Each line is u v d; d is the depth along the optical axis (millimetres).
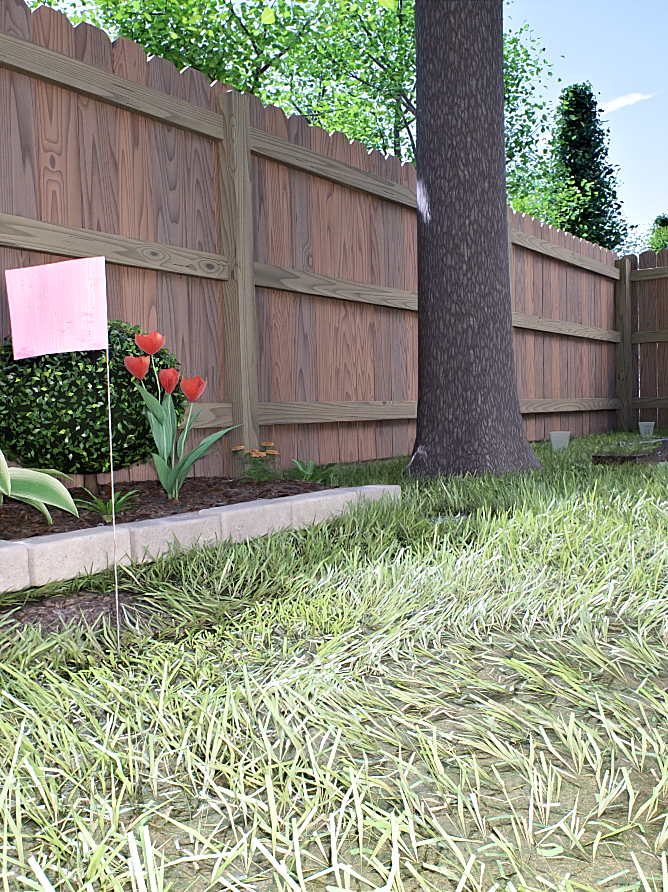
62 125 2457
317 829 516
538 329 5270
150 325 2735
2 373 1812
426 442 2976
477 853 491
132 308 2673
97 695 787
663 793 555
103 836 504
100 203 2569
